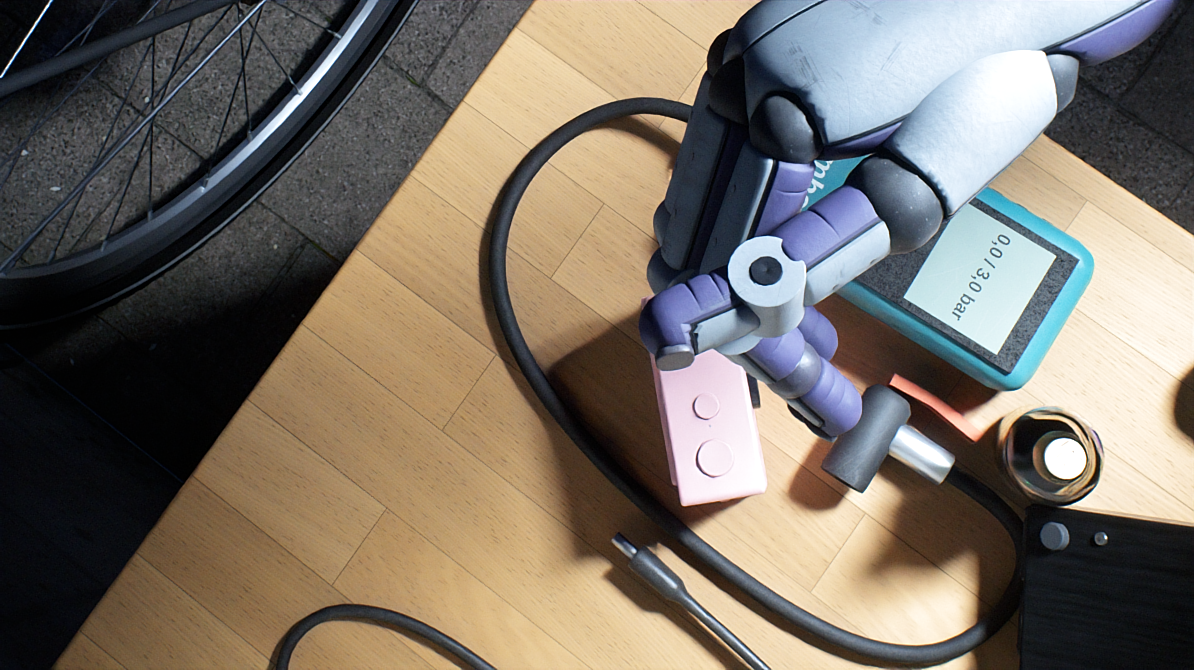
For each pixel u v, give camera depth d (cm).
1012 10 51.7
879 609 93.2
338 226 184.0
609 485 95.2
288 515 96.8
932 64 51.4
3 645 120.0
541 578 95.0
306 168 185.0
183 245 172.1
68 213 187.1
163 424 183.5
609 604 94.5
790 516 94.1
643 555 93.2
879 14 52.2
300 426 97.3
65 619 130.8
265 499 97.0
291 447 97.2
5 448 156.1
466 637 95.1
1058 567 88.9
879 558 93.4
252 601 96.5
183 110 187.0
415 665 95.2
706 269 53.2
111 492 164.3
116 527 156.4
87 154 187.6
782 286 50.2
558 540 95.2
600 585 94.7
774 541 94.1
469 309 97.0
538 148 96.9
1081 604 88.0
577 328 96.3
